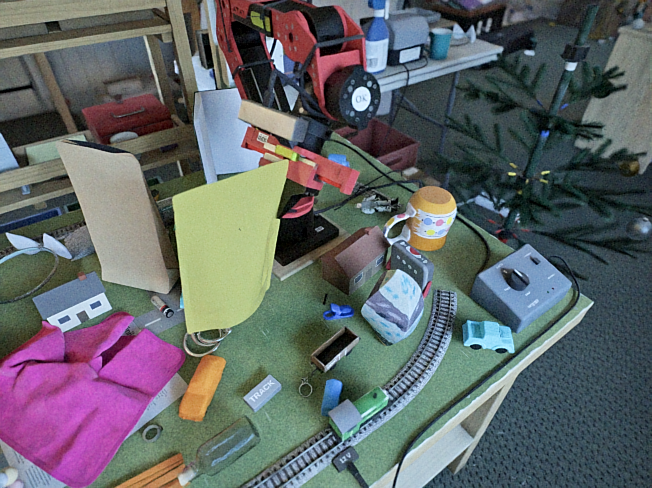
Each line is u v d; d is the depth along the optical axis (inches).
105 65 117.37
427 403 22.85
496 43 147.12
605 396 53.41
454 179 91.55
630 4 166.93
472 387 23.60
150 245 26.69
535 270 27.87
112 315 27.08
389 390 23.14
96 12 33.49
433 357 24.76
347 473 20.14
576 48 42.01
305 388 23.46
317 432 21.61
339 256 27.37
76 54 112.00
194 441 21.21
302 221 30.47
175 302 28.09
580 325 61.88
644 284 68.28
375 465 20.42
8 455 20.61
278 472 20.00
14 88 107.85
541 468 46.82
